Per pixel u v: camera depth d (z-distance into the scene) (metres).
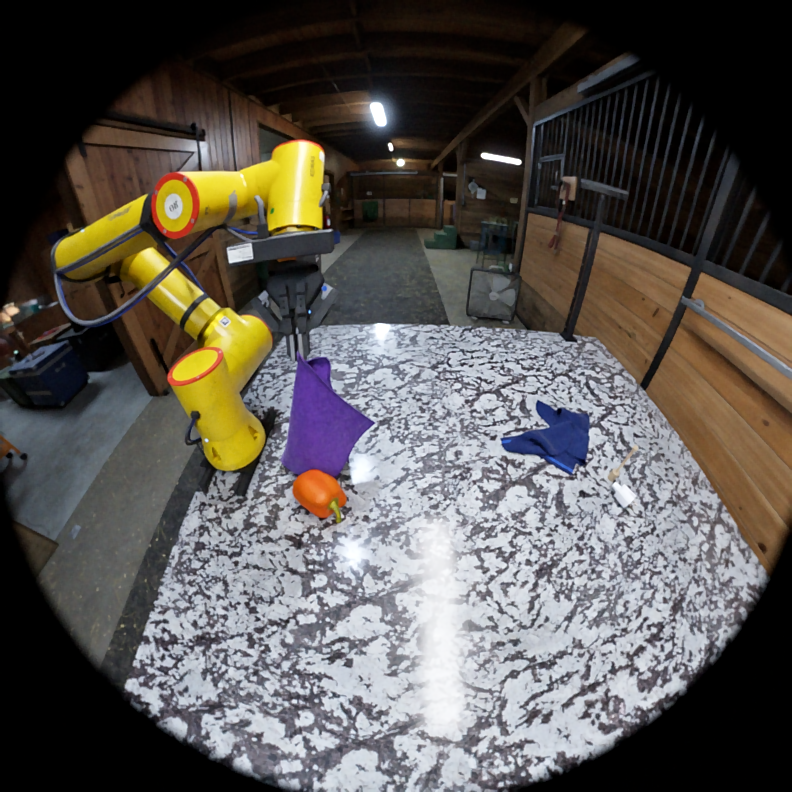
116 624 0.564
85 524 0.869
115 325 1.352
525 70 1.427
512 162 7.377
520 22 0.901
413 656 0.268
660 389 0.929
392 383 0.736
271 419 0.603
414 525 0.438
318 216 0.307
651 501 0.420
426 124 4.161
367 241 6.834
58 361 1.526
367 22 1.125
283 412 0.646
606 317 1.415
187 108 1.258
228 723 0.158
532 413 0.648
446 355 0.844
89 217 0.832
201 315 0.450
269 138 3.801
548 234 1.998
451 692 0.223
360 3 0.859
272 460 0.534
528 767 0.129
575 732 0.150
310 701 0.205
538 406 0.656
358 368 0.788
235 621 0.279
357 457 0.550
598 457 0.531
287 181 0.265
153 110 0.969
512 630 0.287
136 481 1.185
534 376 0.769
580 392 0.714
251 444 0.493
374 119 3.729
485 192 5.417
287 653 0.257
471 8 0.870
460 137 4.430
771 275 1.372
